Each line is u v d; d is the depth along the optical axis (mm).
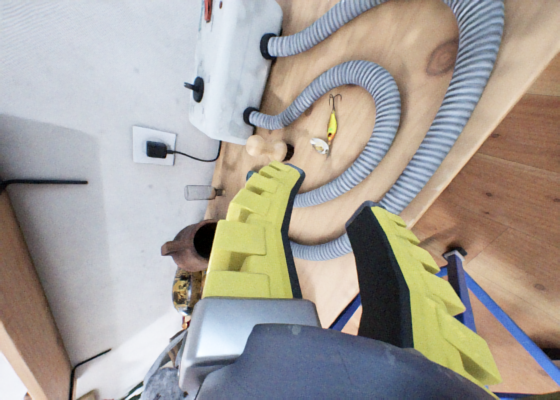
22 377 341
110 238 462
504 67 134
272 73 319
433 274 62
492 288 606
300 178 85
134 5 291
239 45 257
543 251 530
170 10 318
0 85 255
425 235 729
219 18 245
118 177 402
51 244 391
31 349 350
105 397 827
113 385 816
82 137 333
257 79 299
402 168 185
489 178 597
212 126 297
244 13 241
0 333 278
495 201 591
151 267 594
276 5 261
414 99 174
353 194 224
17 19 237
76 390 682
